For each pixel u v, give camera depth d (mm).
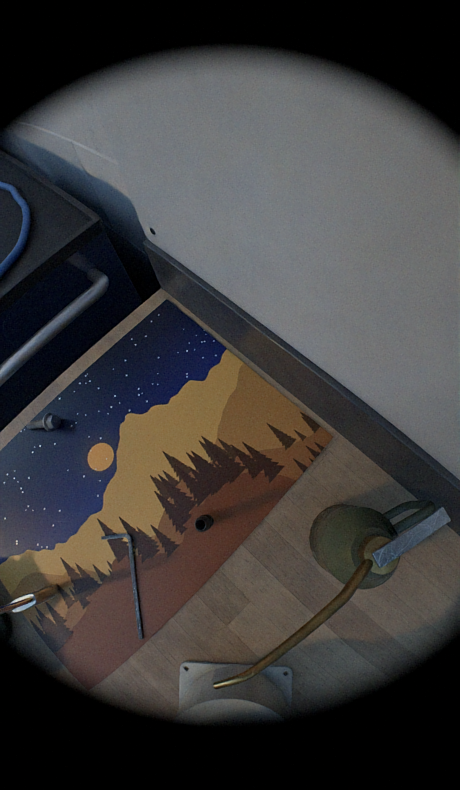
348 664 291
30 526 370
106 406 425
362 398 296
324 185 156
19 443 414
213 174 213
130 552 348
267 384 419
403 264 157
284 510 360
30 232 487
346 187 148
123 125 239
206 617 323
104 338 470
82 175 641
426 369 201
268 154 166
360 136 122
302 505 361
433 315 166
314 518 354
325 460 378
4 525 372
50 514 375
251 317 346
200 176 226
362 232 162
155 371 439
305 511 358
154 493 377
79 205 477
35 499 383
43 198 522
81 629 321
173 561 346
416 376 214
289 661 298
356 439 360
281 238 215
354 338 238
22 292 439
